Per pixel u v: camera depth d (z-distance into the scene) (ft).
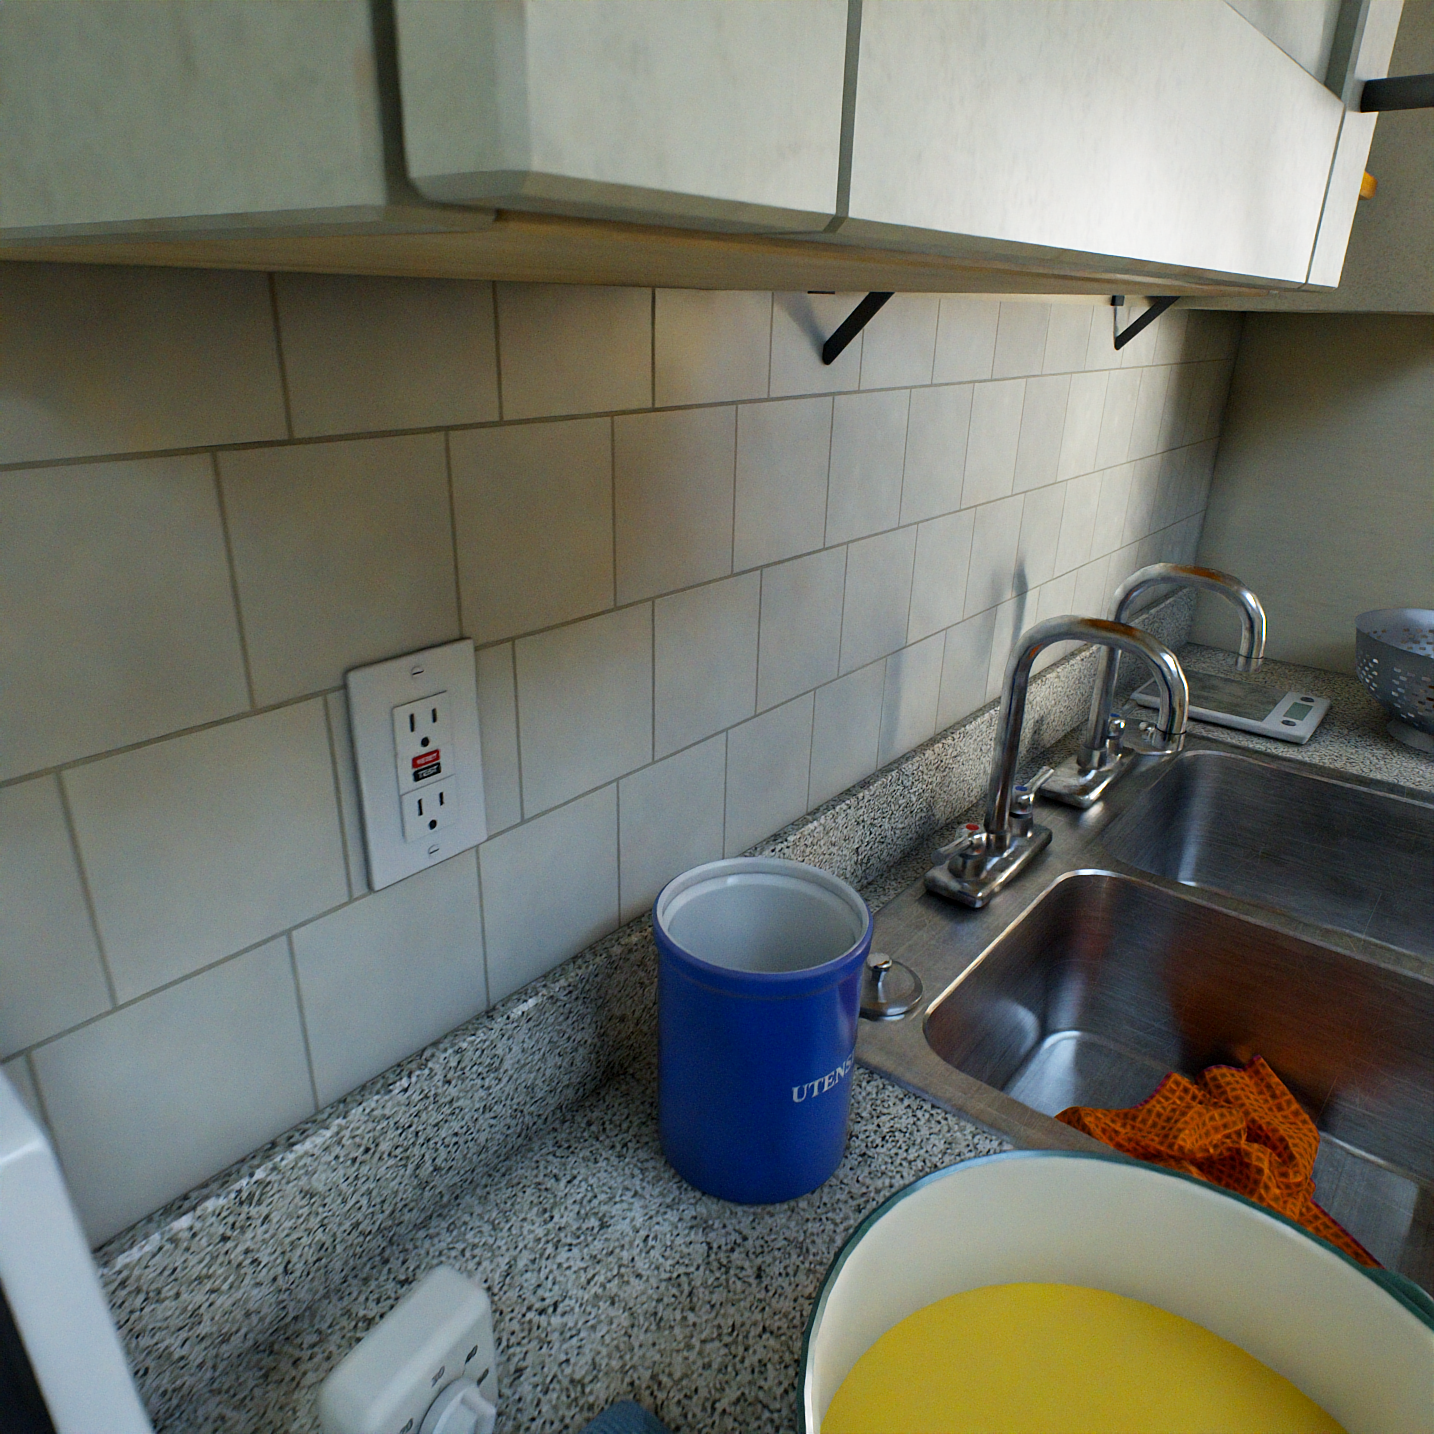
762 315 2.036
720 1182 1.911
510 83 0.316
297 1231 1.644
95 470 1.178
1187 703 2.587
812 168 0.433
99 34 0.442
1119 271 0.818
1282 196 1.006
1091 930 3.149
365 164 0.357
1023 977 2.958
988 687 3.457
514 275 1.158
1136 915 3.072
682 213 0.390
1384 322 4.439
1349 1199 2.668
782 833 2.599
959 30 0.495
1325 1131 2.861
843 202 0.461
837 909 2.001
